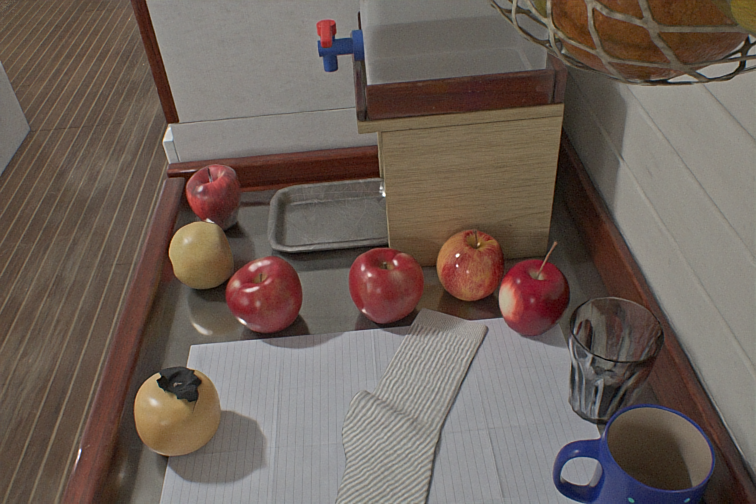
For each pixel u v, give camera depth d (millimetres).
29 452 1790
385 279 746
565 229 905
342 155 1011
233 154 1029
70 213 2615
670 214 652
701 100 573
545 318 728
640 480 615
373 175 1034
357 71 794
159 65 934
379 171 1030
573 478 630
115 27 4062
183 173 1014
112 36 3957
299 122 1001
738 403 557
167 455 680
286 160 1012
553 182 796
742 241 535
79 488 613
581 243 881
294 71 950
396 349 765
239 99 973
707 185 576
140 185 2729
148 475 665
